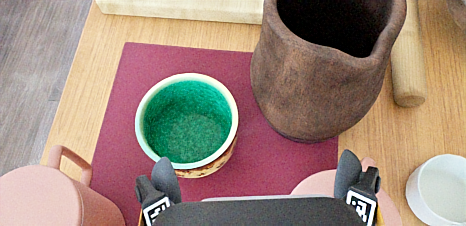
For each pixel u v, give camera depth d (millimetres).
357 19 364
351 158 258
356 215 87
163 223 85
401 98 425
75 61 495
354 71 273
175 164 353
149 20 514
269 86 347
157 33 505
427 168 412
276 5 298
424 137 431
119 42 503
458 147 424
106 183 430
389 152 426
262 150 435
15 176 310
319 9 378
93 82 482
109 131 454
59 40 1271
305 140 411
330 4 367
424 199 403
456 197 402
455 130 432
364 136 435
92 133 455
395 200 406
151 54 492
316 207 87
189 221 84
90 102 471
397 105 447
